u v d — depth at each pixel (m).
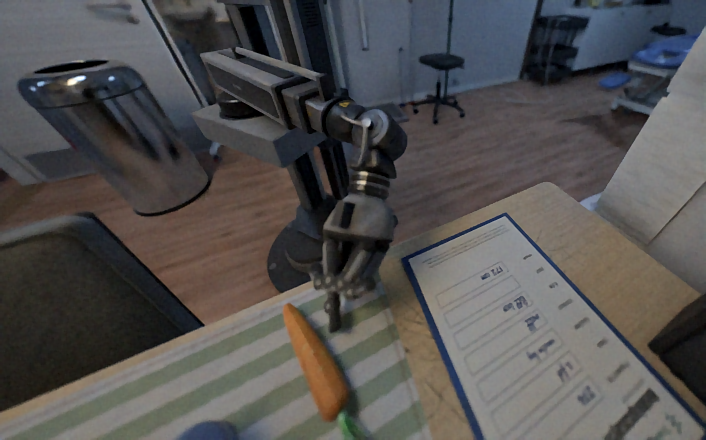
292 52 0.609
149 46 1.464
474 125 2.239
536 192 0.525
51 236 0.273
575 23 2.723
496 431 0.243
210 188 1.553
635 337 0.311
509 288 0.357
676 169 0.375
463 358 0.290
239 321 0.324
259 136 0.584
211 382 0.274
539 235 0.436
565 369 0.282
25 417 0.253
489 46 2.815
